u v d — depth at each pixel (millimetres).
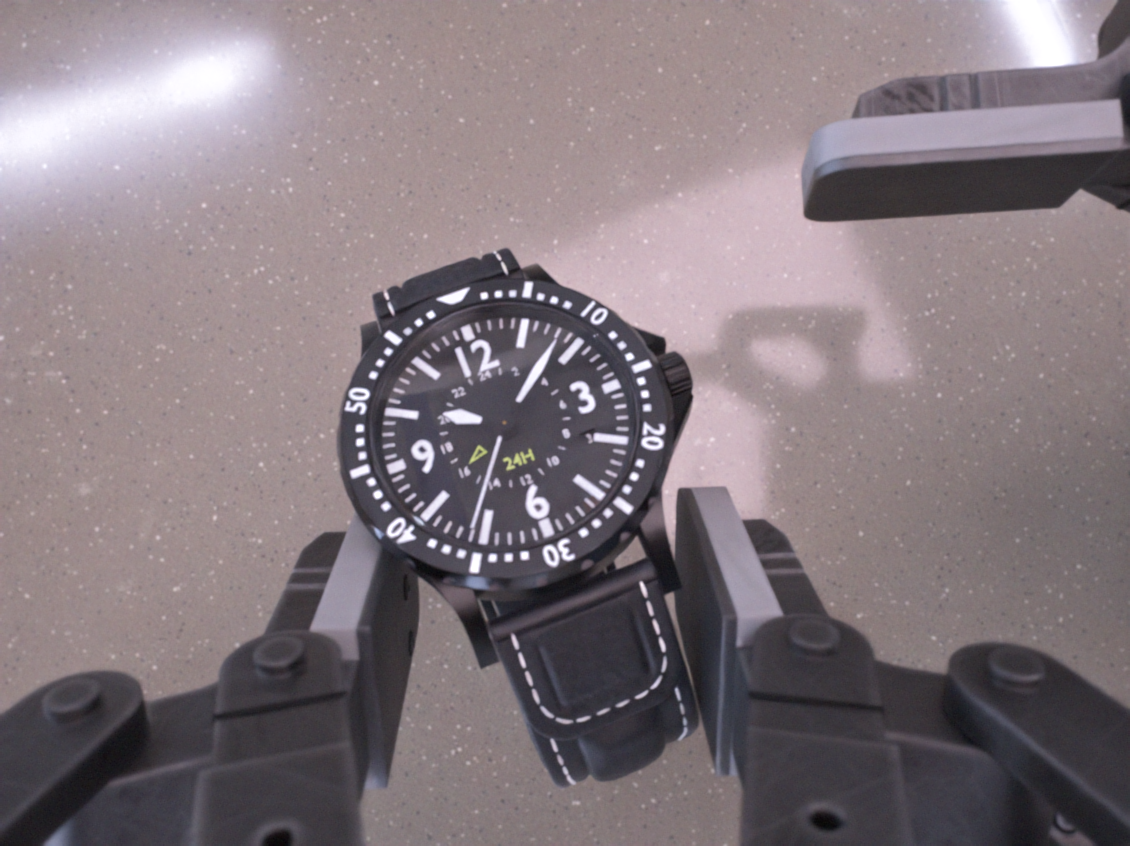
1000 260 277
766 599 110
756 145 276
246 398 267
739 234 275
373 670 108
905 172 128
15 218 268
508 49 276
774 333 273
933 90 130
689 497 136
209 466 266
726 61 278
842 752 78
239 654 100
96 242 269
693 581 129
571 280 272
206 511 265
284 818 72
